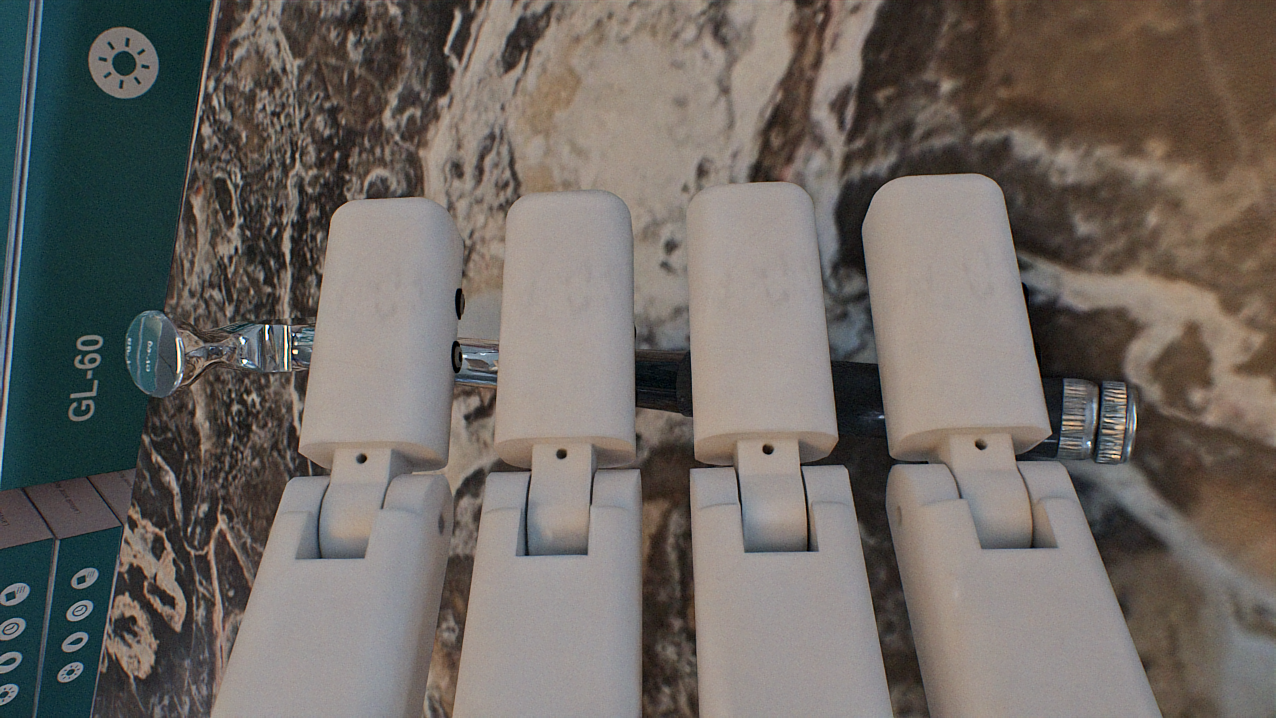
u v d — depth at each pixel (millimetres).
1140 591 125
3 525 1092
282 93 245
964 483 76
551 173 186
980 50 132
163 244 493
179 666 318
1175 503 122
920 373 80
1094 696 62
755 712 63
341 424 81
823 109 148
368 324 85
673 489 174
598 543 73
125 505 1209
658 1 166
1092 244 125
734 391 80
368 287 86
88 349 489
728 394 79
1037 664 64
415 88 210
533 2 185
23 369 467
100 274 474
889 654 149
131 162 458
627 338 85
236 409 276
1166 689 124
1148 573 124
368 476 81
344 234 89
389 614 71
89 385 500
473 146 200
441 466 89
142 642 335
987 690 63
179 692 320
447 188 207
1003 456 78
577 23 178
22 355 463
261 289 261
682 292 169
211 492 291
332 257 89
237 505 281
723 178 161
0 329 447
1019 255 131
